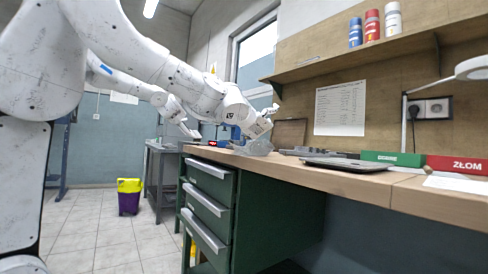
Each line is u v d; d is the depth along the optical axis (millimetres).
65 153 2301
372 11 810
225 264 656
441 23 565
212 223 759
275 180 769
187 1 3228
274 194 767
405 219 769
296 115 1287
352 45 889
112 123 2915
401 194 261
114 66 341
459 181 326
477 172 456
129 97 3052
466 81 566
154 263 1279
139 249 1421
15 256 313
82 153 2678
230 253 693
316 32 1201
